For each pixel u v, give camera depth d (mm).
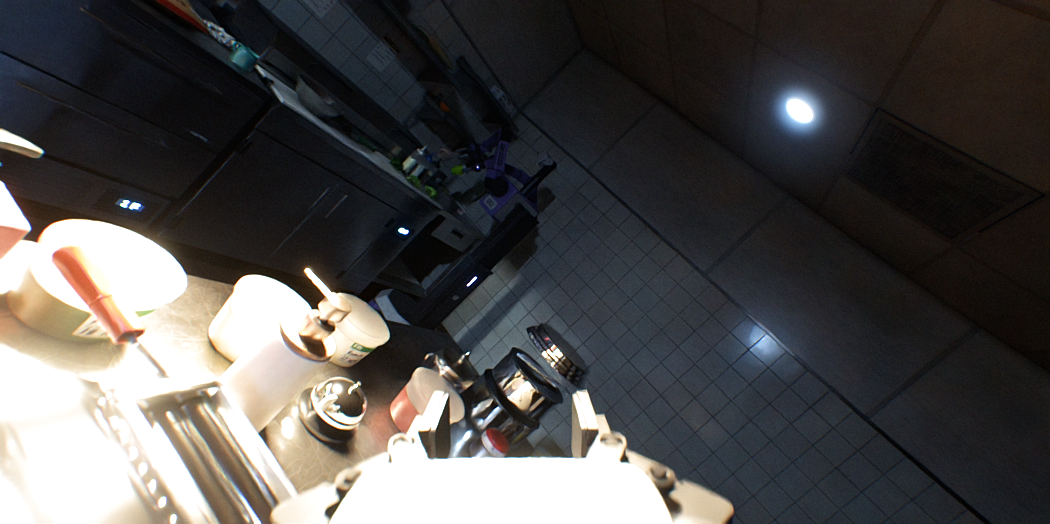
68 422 278
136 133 1584
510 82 3721
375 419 756
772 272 3006
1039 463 2378
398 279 3423
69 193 1650
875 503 2551
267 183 2053
